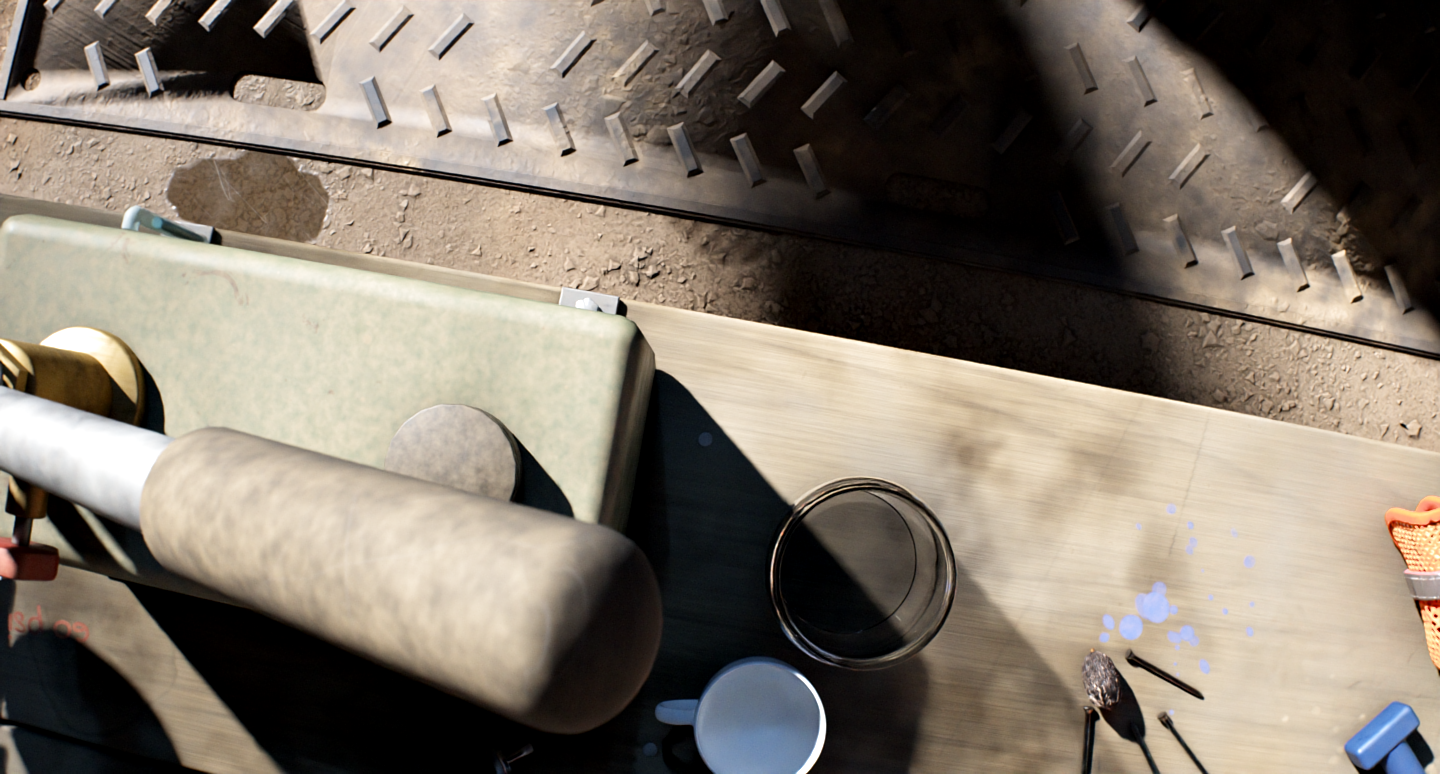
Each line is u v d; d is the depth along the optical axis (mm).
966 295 1519
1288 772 642
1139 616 646
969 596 647
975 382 652
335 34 1530
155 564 520
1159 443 650
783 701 639
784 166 1522
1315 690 644
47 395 455
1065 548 648
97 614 647
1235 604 646
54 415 254
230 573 192
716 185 1521
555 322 525
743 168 1521
